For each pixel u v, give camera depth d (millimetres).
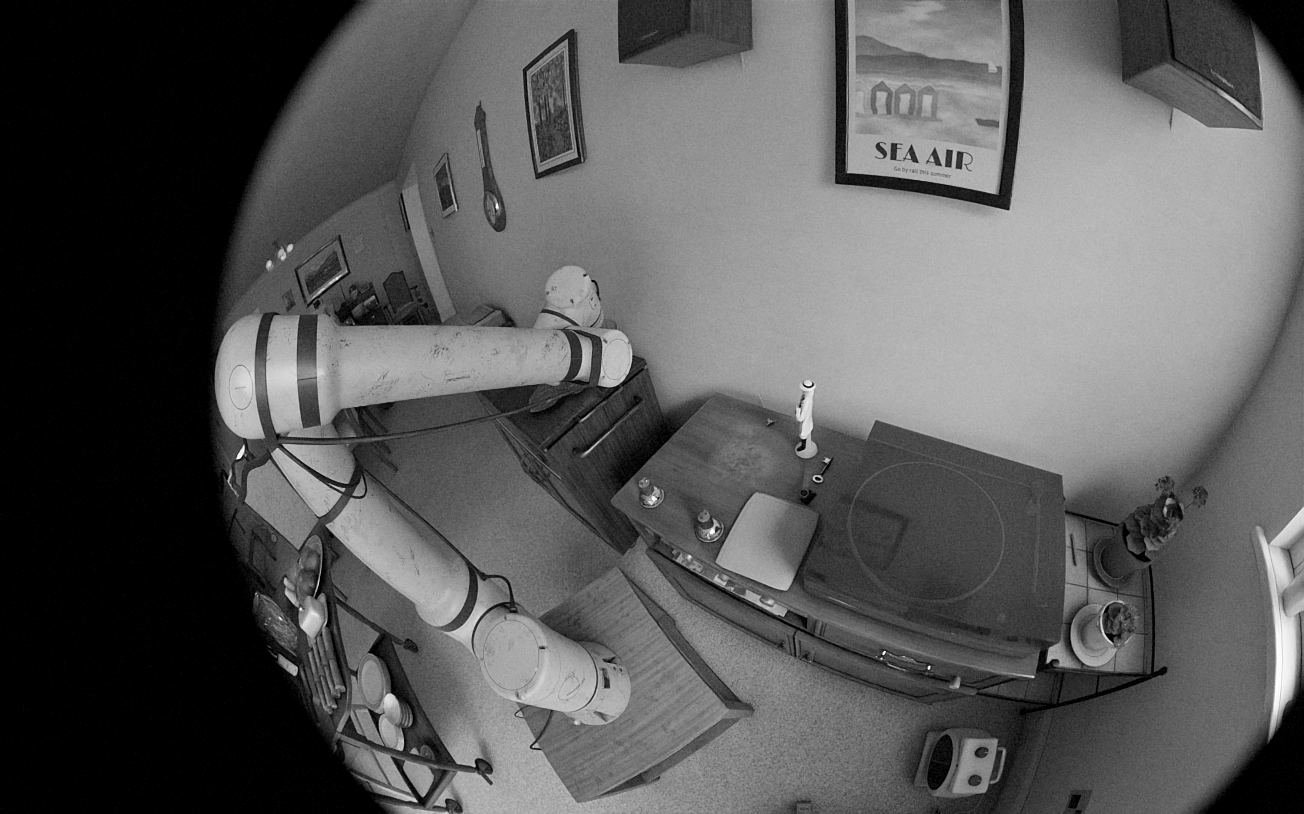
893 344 714
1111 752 253
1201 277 310
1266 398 250
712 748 683
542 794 384
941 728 703
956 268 563
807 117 509
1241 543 239
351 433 1004
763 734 733
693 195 707
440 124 979
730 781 593
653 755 398
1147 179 296
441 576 319
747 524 653
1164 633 354
